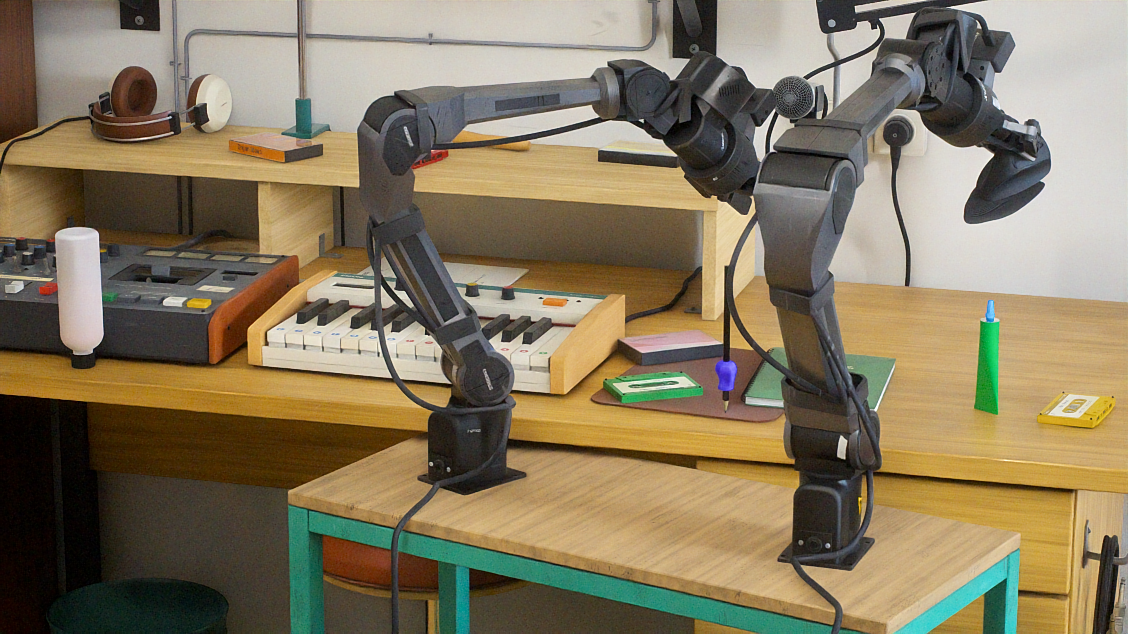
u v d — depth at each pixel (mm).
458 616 3454
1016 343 3604
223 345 3497
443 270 3132
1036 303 3791
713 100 3171
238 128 4047
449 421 3161
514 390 3399
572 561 2988
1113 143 3780
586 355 3430
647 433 3260
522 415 3304
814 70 3559
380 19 4014
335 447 4083
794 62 3869
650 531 3052
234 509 4265
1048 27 3766
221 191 4144
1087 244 3823
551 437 3293
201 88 3980
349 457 4081
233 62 4090
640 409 3328
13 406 4153
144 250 3768
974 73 3165
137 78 4058
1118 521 3771
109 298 3517
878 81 2963
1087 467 3131
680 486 3196
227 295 3548
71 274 3433
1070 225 3823
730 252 3758
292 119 4087
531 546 3012
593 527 3064
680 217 3966
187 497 4281
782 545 3011
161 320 3479
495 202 4034
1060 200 3818
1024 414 3314
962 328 3671
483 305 3522
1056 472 3142
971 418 3298
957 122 3112
